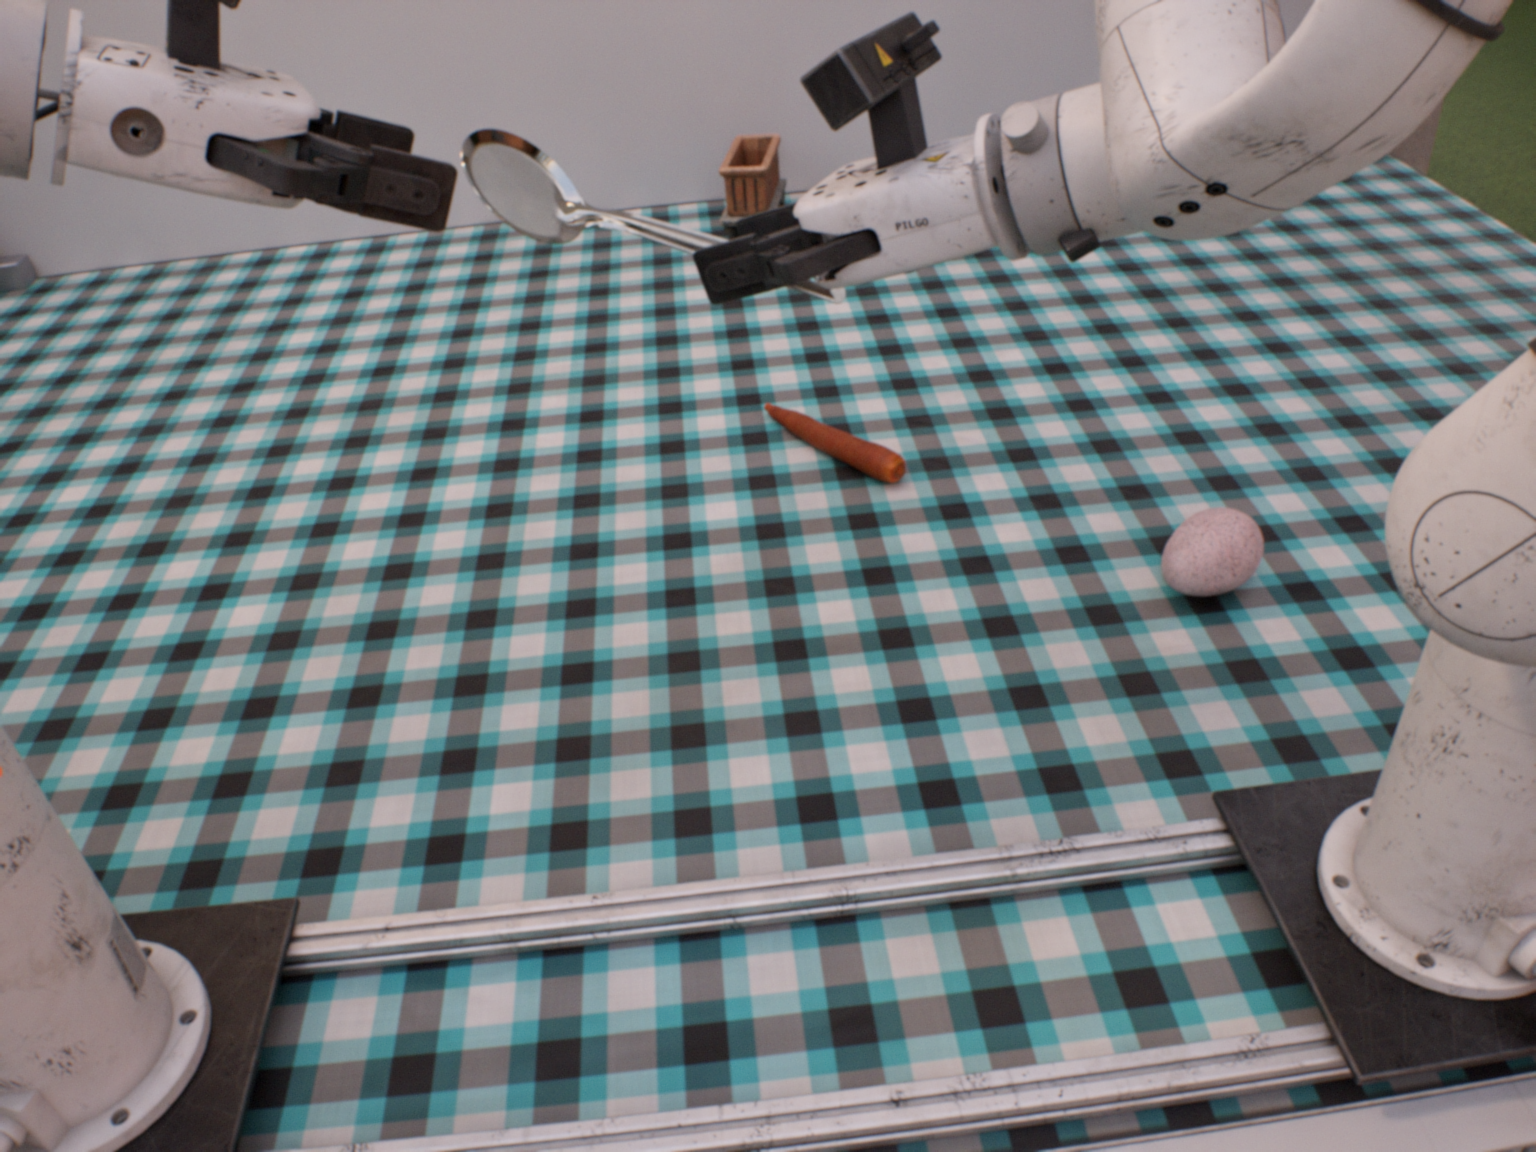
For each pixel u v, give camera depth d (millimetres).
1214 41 451
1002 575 878
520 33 1427
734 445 1055
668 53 1458
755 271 646
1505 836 503
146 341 1339
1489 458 368
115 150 480
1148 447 1007
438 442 1097
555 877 679
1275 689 761
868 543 922
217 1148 529
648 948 636
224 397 1206
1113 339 1172
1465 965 549
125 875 699
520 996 617
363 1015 613
